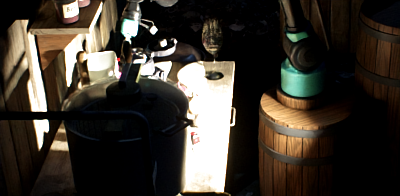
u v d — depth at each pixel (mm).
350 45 3673
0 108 2305
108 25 3783
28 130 2560
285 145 2868
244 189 3747
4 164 2334
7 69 2365
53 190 2456
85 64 2625
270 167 2967
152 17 4085
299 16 2793
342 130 2838
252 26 3961
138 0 2656
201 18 4012
